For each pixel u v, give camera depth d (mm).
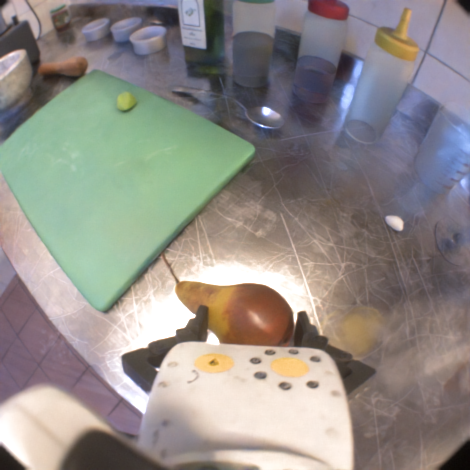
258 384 119
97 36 555
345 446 79
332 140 378
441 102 356
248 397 109
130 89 415
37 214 309
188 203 313
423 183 348
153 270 294
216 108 406
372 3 301
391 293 279
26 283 282
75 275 274
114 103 400
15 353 989
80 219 305
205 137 358
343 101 421
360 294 280
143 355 164
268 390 114
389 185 344
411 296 276
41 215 309
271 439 83
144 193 320
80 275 275
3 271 1086
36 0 545
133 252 287
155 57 489
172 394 111
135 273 279
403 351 248
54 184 330
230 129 385
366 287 283
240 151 347
